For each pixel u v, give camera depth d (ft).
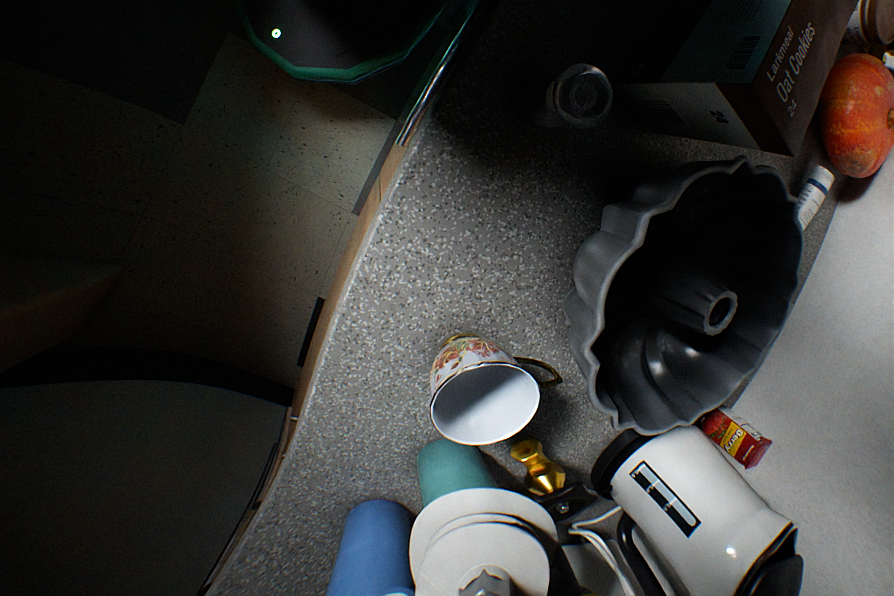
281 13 2.307
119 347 2.910
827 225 1.795
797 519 1.308
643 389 1.227
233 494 2.383
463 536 0.252
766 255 1.268
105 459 2.329
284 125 3.191
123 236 2.743
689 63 0.849
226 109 2.894
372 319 0.971
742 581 0.891
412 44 2.820
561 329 1.212
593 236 1.041
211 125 2.860
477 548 0.248
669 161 1.229
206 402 2.853
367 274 0.944
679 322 1.079
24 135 2.454
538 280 1.139
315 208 3.485
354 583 0.847
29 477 2.213
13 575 1.962
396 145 2.935
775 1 0.708
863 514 1.190
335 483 1.017
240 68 2.868
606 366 1.216
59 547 2.039
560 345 1.225
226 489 2.390
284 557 1.003
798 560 0.991
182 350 3.108
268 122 3.113
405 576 0.891
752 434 1.428
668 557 1.071
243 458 2.609
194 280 3.040
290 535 0.993
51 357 2.732
